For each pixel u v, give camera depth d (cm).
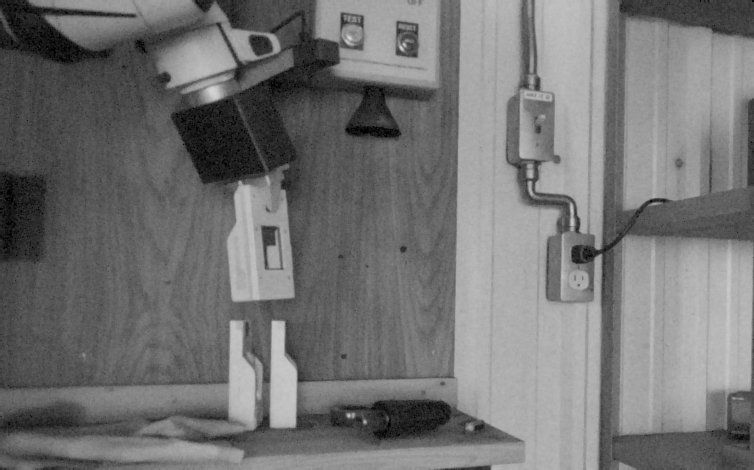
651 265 131.0
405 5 104.0
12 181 93.0
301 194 105.7
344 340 107.9
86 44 70.5
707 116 133.0
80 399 94.0
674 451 113.9
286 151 85.0
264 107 82.8
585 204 124.2
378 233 109.7
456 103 114.0
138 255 98.1
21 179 93.3
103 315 96.6
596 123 127.0
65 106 95.1
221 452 73.9
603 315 127.5
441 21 113.1
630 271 129.5
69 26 68.3
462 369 118.3
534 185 117.5
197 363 100.7
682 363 133.3
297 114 105.5
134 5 69.2
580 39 123.8
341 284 107.7
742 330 138.1
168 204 99.4
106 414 95.0
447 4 113.5
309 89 106.1
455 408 112.0
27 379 93.6
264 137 82.7
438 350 113.0
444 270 113.3
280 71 90.2
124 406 95.8
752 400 90.5
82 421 94.0
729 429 125.9
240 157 84.0
